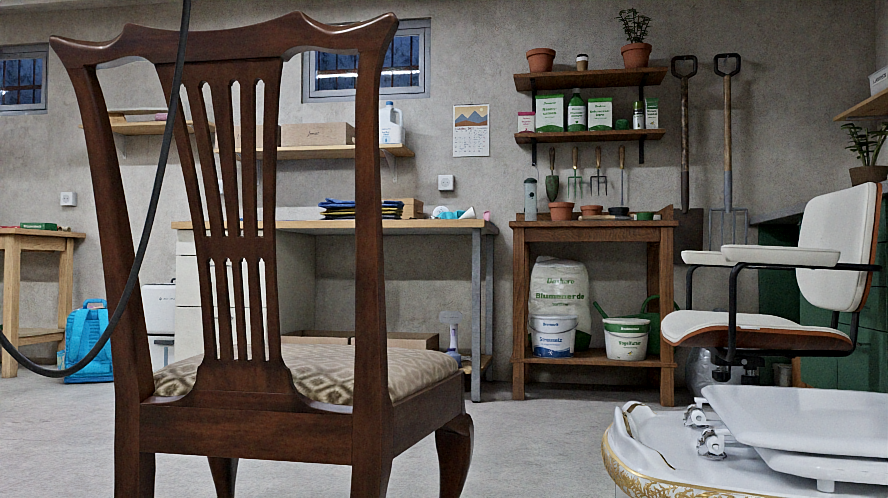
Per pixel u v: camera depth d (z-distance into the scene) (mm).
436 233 3648
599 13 3688
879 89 2975
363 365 931
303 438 954
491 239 3689
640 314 3419
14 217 4340
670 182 3591
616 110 3655
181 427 991
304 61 4033
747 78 3535
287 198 3994
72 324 3454
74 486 1894
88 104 945
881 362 2138
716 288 3530
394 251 3862
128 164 4198
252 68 892
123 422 1009
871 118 3287
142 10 4214
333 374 1030
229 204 937
